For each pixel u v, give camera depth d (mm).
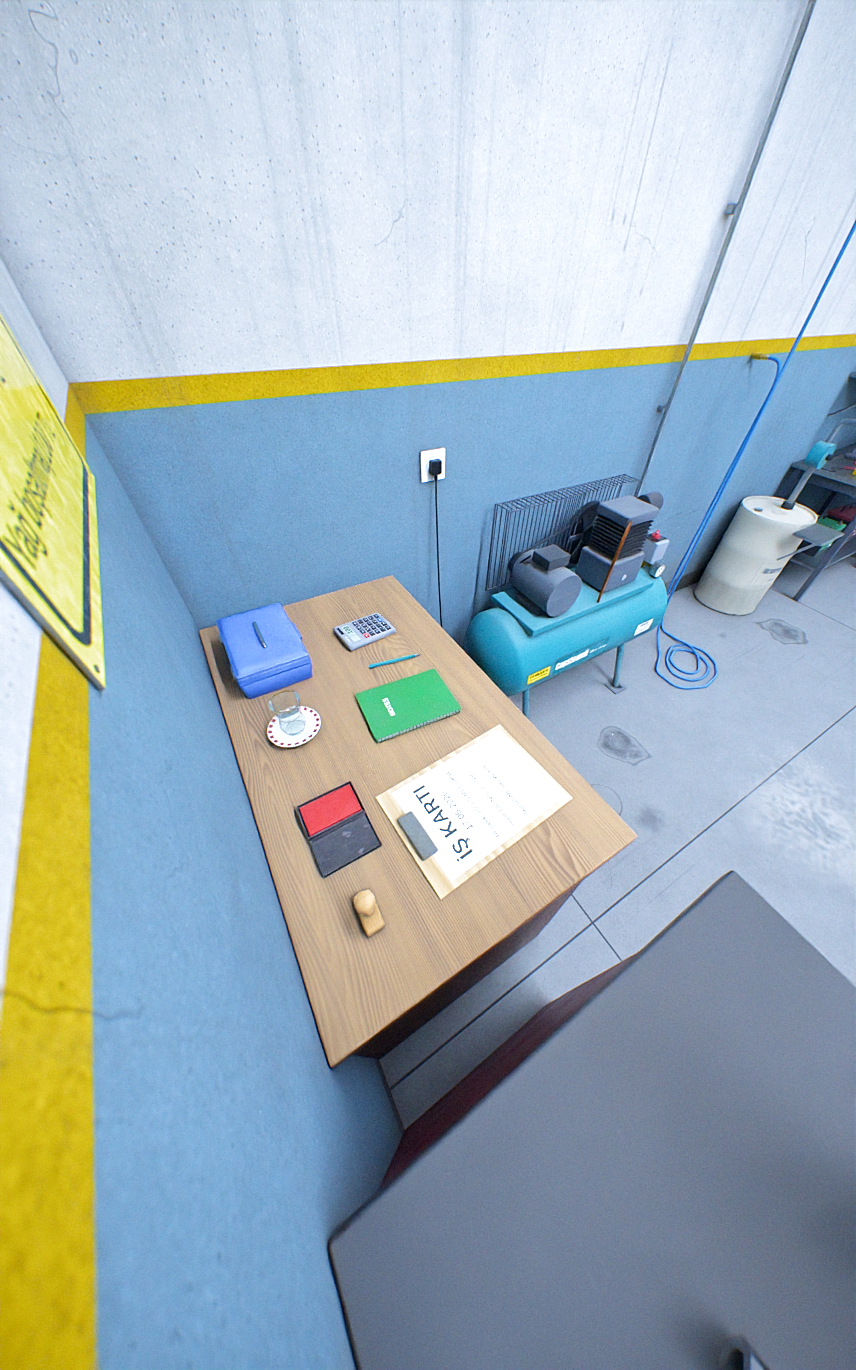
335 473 1099
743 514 2263
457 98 783
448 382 1105
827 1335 275
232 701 937
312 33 655
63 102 583
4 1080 126
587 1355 268
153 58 598
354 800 760
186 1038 233
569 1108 346
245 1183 231
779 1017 393
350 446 1076
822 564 2497
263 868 647
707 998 401
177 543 1006
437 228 889
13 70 551
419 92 753
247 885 507
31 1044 139
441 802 773
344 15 660
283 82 669
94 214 654
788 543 2197
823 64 1099
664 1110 347
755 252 1363
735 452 2053
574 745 1818
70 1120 142
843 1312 282
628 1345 270
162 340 779
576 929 1312
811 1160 330
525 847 723
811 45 1054
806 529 2097
